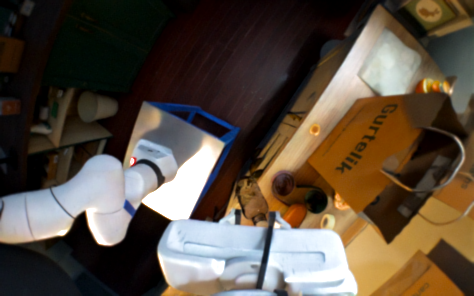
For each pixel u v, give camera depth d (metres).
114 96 1.502
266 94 1.349
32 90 0.588
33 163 0.788
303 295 0.129
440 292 0.158
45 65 0.589
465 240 0.185
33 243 1.712
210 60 1.345
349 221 0.540
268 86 1.335
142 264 1.889
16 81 0.594
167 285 1.246
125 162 0.757
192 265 0.139
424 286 0.194
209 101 1.411
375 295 0.277
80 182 0.331
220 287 0.153
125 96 1.488
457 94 0.335
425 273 0.209
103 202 0.360
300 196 0.543
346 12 1.121
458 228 0.213
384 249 0.375
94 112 1.421
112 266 2.007
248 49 1.295
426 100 0.203
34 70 0.562
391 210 0.263
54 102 0.880
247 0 1.208
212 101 1.408
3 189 0.790
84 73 0.869
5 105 0.522
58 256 1.829
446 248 0.218
